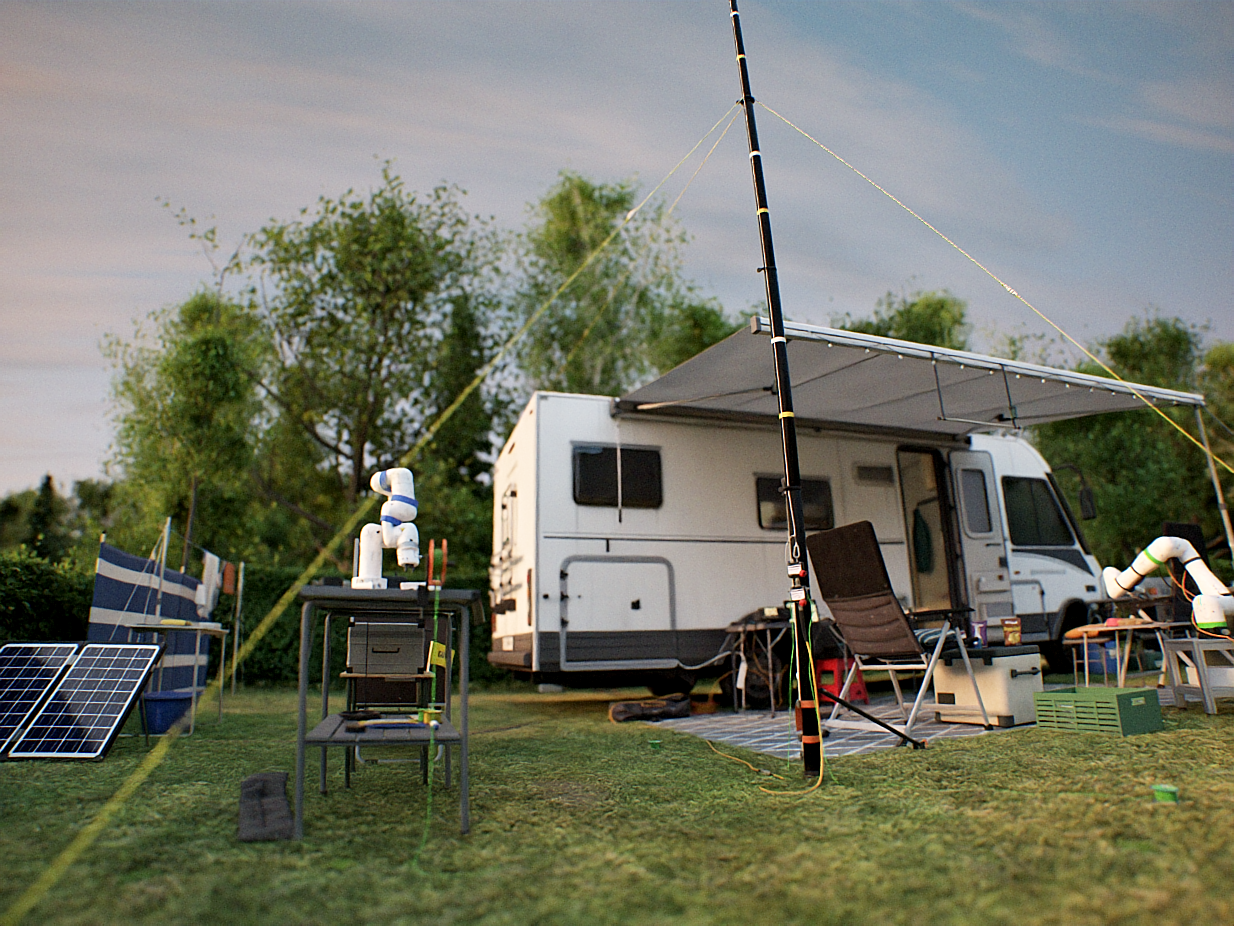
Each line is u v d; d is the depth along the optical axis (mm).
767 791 2373
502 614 6525
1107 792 1947
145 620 5210
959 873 1373
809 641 2619
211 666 7677
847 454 6507
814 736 2519
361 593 1905
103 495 49214
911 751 3005
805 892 1352
